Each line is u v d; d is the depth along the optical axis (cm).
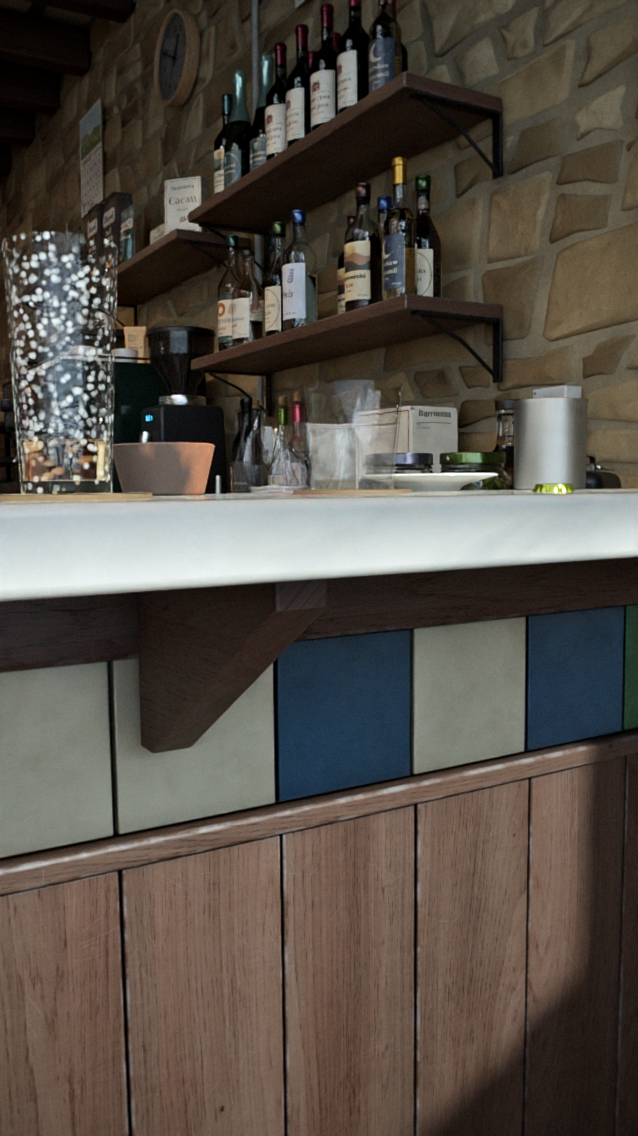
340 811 84.5
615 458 161.8
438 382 202.0
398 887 89.5
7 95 420.1
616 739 103.2
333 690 84.9
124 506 39.9
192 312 316.2
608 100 158.2
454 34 191.3
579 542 53.7
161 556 40.7
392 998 90.1
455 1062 94.8
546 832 99.2
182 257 282.8
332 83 198.7
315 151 199.7
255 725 81.0
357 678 86.2
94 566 39.2
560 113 168.9
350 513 45.6
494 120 180.3
